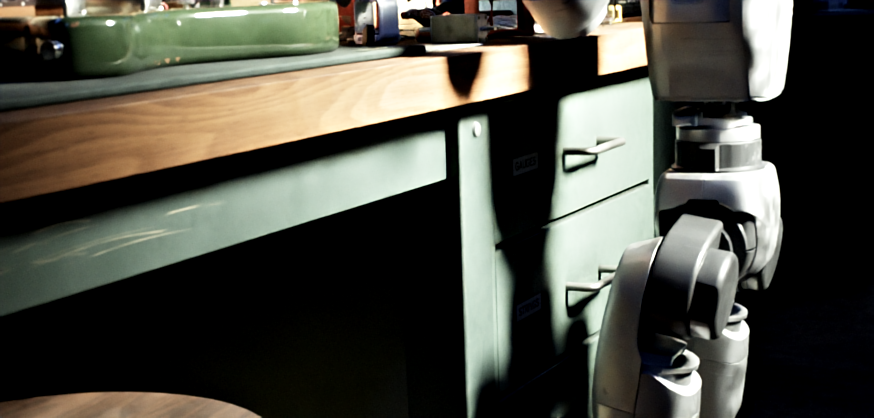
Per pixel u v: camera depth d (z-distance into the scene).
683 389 1.484
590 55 1.665
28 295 0.945
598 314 1.857
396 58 1.345
